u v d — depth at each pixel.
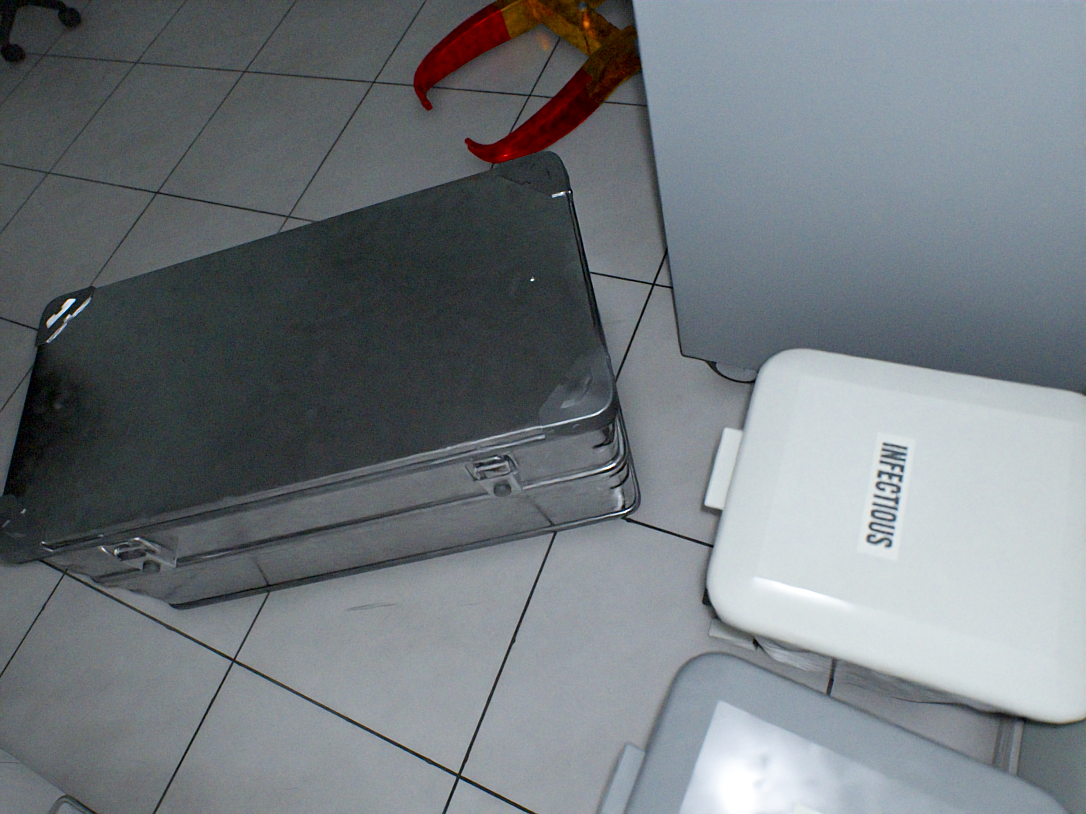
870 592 0.601
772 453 0.678
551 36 1.677
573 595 1.082
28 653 1.276
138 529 0.926
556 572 1.104
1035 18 0.496
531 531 1.130
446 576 1.145
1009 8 0.497
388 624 1.133
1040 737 0.758
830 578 0.614
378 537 1.076
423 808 1.000
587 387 0.828
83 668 1.234
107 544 0.952
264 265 1.062
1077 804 0.634
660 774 0.585
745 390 1.160
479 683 1.058
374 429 0.882
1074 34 0.495
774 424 0.691
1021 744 0.808
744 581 0.633
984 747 0.873
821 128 0.641
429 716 1.054
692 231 0.830
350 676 1.111
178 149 1.847
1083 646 0.551
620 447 0.967
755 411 0.707
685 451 1.139
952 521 0.610
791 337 0.932
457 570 1.145
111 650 1.237
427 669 1.086
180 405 0.980
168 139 1.878
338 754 1.062
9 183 1.976
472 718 1.038
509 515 1.065
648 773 0.589
